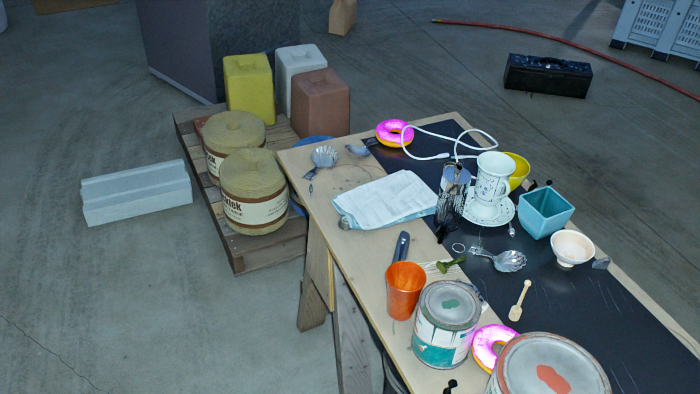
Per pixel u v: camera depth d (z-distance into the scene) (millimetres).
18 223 2260
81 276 2072
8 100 2919
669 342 1082
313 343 1902
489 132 2901
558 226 1248
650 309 1142
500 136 2878
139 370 1797
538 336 850
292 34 3035
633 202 2533
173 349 1860
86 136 2717
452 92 3185
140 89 3058
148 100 2980
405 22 3859
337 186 1386
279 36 2965
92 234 2233
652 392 1000
